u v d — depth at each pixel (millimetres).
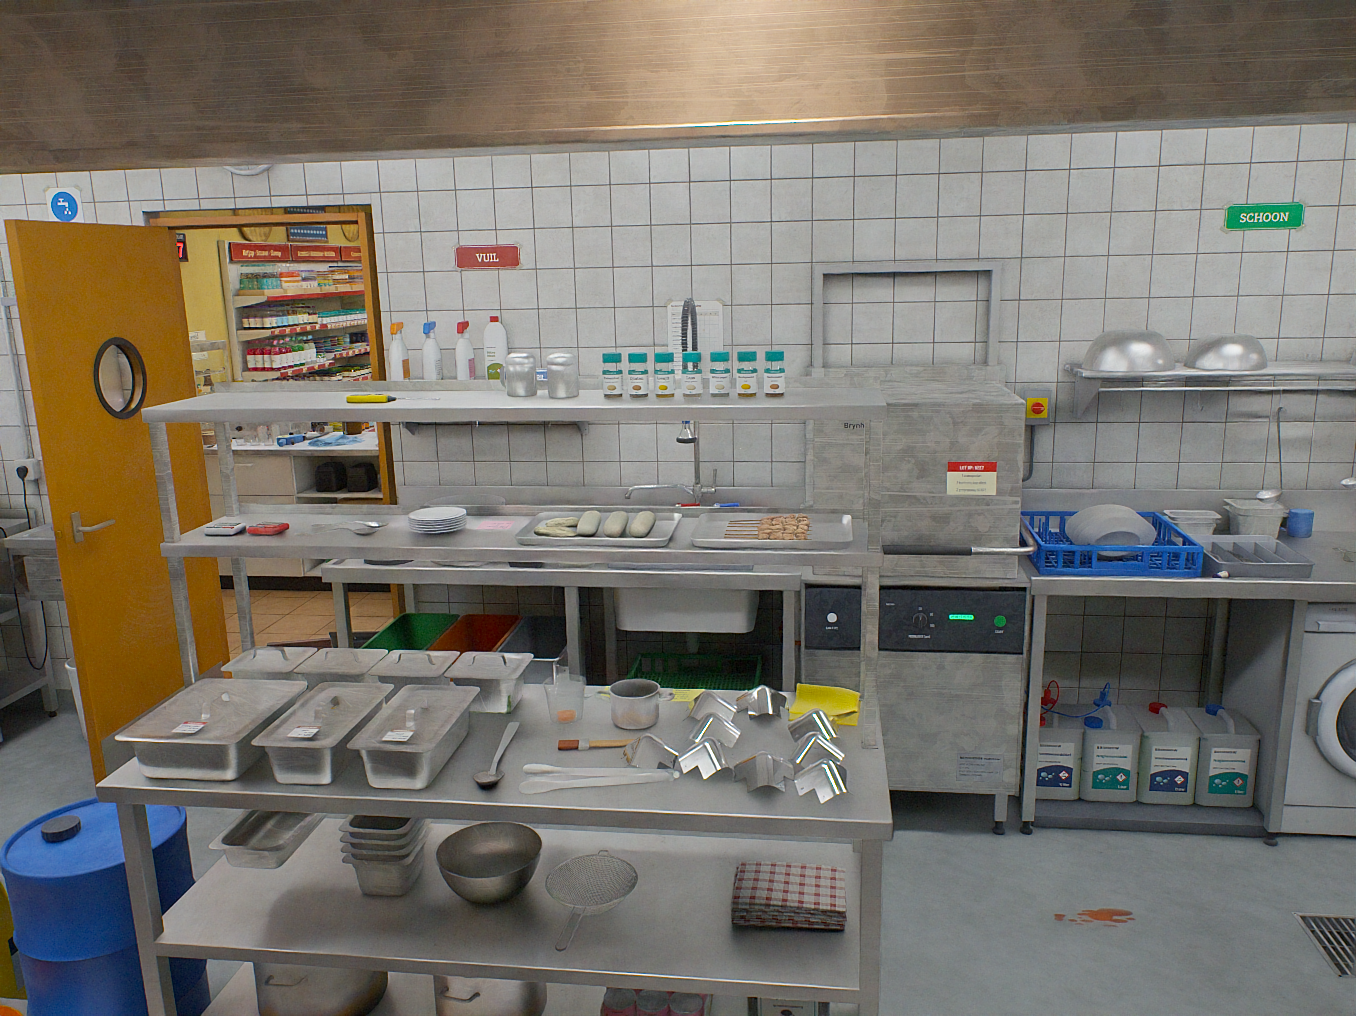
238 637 5759
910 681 3499
